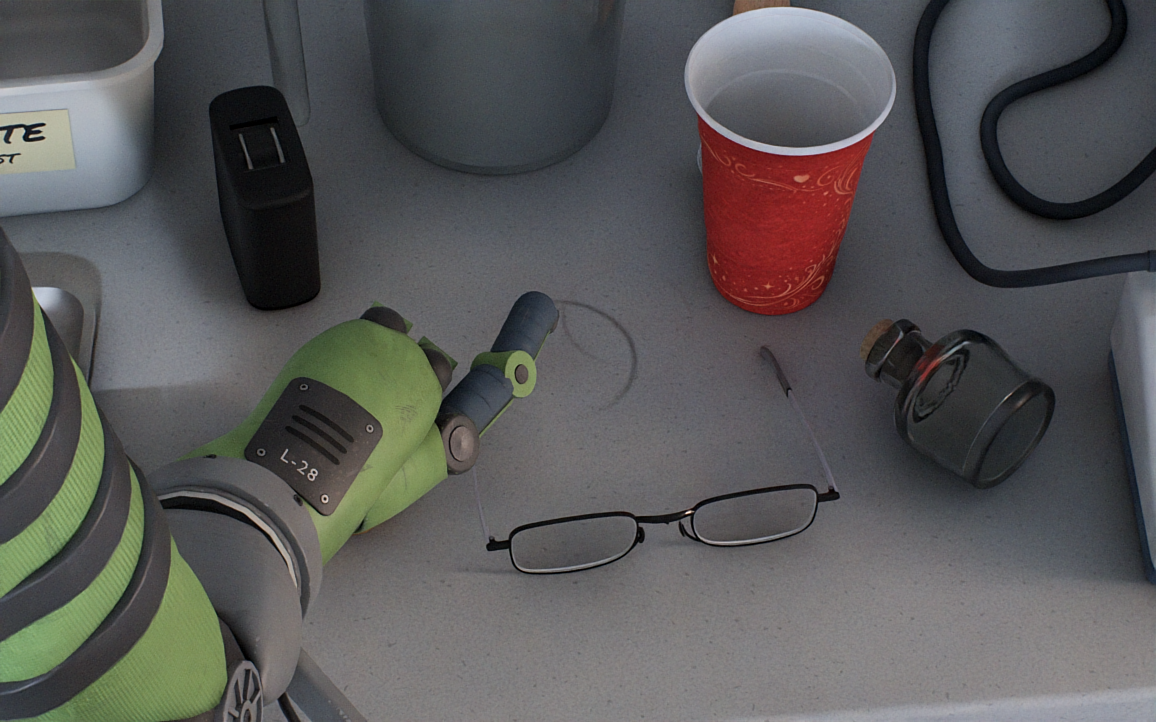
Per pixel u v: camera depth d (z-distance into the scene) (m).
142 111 1.080
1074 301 1.096
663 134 1.153
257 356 1.068
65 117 1.063
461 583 0.999
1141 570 1.010
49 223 1.112
